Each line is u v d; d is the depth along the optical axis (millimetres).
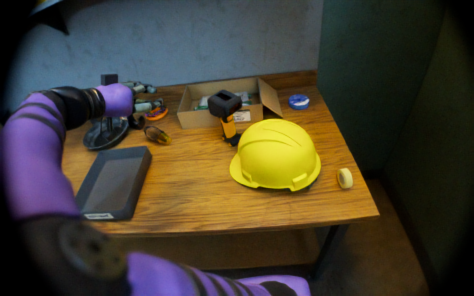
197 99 1060
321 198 609
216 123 889
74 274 89
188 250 1153
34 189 120
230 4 811
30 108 225
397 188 1368
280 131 576
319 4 812
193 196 659
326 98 1124
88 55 916
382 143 1358
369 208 567
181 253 1143
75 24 819
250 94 1025
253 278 556
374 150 1400
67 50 891
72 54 906
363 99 1131
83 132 979
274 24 865
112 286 103
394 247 1224
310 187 625
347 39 918
